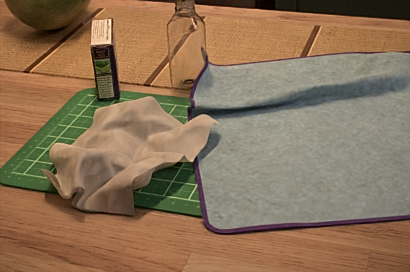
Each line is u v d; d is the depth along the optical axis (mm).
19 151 789
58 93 911
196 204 692
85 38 1053
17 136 822
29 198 716
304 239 644
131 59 984
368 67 892
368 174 724
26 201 712
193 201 696
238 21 1086
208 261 624
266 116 829
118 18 1116
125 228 668
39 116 861
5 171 755
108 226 672
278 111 838
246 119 825
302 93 841
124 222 676
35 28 1095
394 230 650
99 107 869
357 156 754
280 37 1028
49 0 1002
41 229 672
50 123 840
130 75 941
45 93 912
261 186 709
